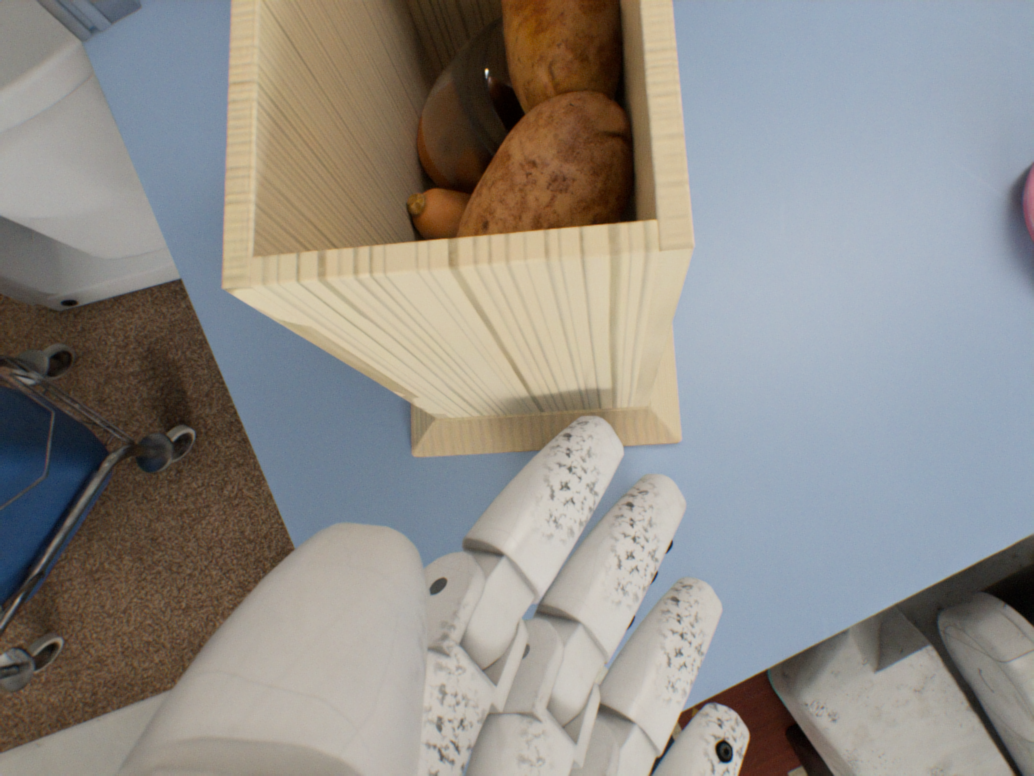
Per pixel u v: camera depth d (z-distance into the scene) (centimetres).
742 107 54.3
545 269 22.5
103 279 143.8
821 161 52.7
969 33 53.0
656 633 12.8
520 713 10.3
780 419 49.9
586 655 11.5
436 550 51.5
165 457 133.3
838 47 54.1
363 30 36.6
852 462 48.8
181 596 137.4
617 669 12.6
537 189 30.4
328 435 54.1
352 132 33.9
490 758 10.0
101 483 123.6
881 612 90.6
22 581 120.8
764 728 119.6
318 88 29.9
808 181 52.6
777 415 50.0
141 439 144.3
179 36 62.2
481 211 31.9
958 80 52.5
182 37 62.1
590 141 29.9
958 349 49.2
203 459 141.7
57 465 116.6
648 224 21.6
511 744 10.0
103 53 63.0
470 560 10.2
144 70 62.1
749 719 120.2
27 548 119.8
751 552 48.6
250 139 23.9
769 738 119.3
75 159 105.8
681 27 56.1
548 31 32.3
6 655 130.6
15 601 120.4
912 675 84.3
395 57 42.6
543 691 10.5
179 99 61.1
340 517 52.8
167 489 141.6
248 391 55.5
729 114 54.3
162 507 141.1
